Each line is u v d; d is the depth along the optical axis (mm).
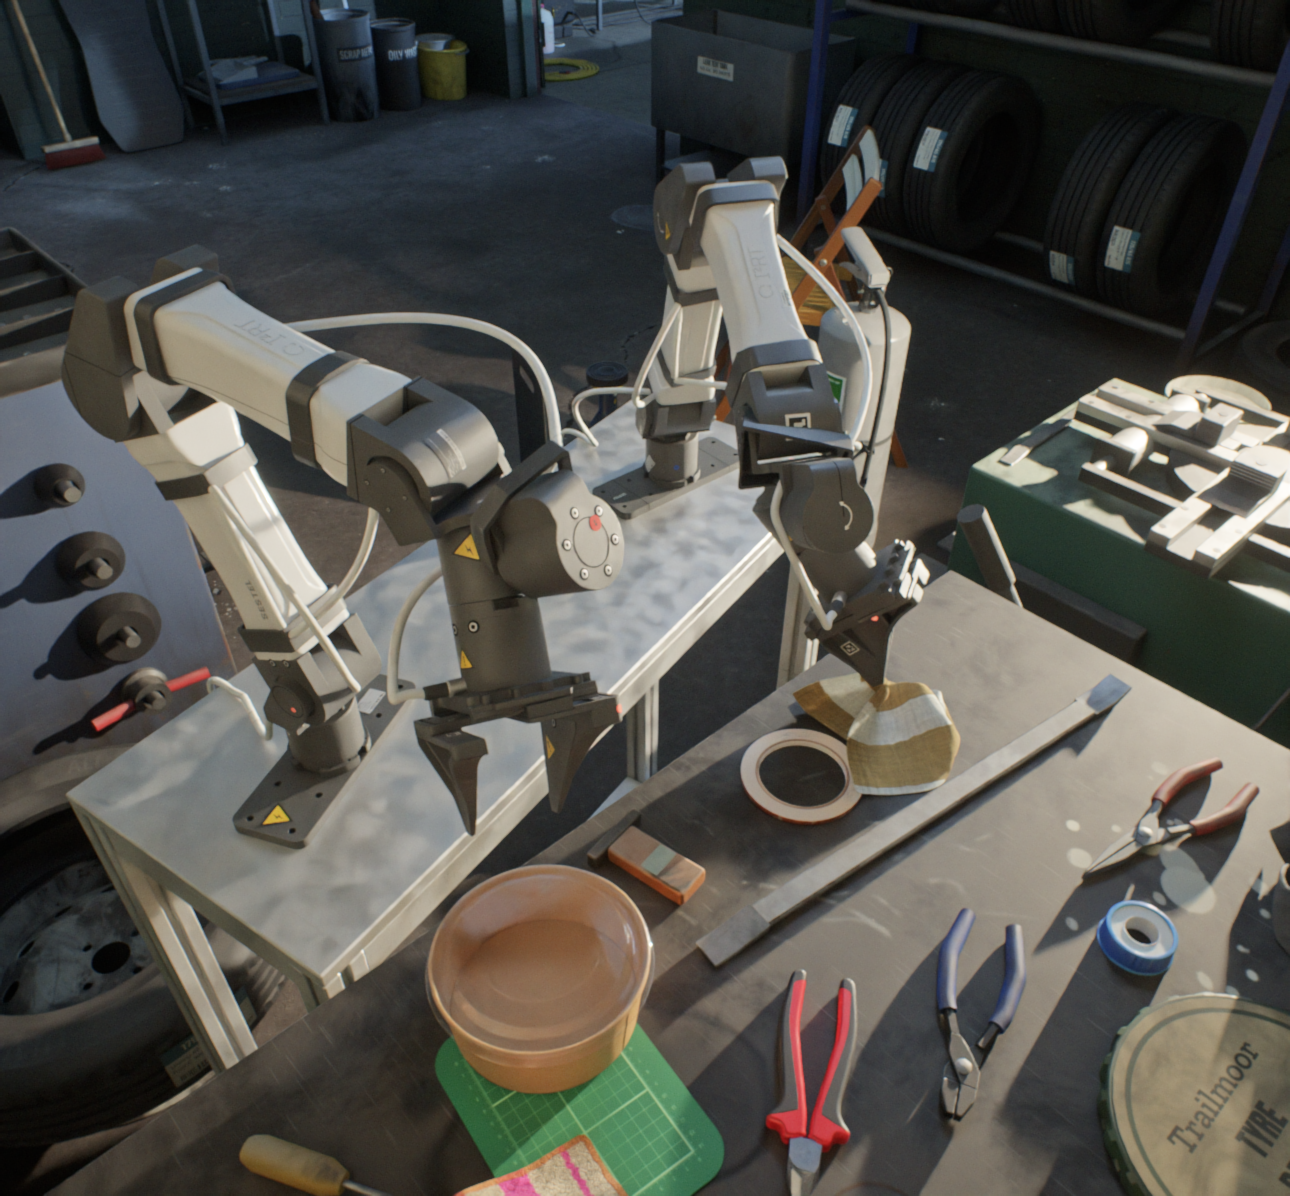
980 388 3380
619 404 3287
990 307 3867
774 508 824
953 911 822
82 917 1683
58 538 1709
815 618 890
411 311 3816
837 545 794
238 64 5457
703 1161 674
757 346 851
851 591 873
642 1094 707
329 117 5775
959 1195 661
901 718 970
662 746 2168
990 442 3119
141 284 3993
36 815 1650
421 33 6209
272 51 5697
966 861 859
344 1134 688
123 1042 1348
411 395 649
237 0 5463
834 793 914
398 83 5784
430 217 4570
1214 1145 670
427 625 1082
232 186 4875
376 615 1094
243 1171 670
